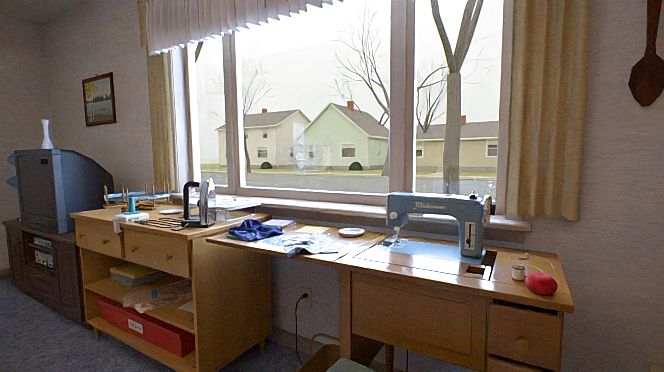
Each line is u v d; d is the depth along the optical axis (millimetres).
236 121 2061
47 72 3193
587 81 1086
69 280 2051
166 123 2196
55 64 3088
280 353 1802
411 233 1443
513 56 1161
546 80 1109
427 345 910
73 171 2165
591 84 1081
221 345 1504
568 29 1071
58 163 2089
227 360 1537
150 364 1716
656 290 1043
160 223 1543
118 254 1637
